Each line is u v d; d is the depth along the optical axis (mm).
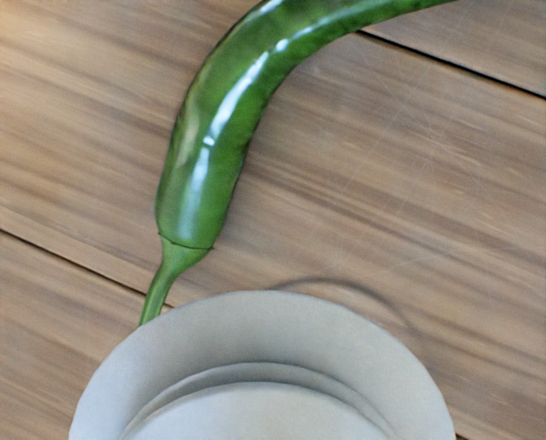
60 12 313
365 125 289
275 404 113
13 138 326
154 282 303
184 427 114
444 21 278
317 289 302
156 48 305
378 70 285
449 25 278
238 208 306
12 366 341
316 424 113
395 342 125
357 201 294
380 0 255
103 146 316
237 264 309
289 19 260
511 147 278
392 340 125
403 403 126
